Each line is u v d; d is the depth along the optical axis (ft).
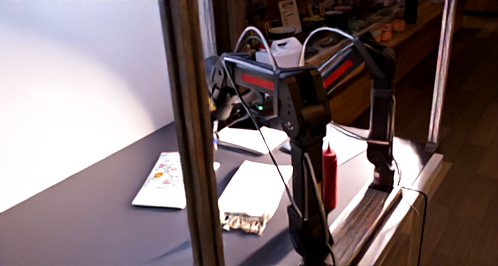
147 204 4.515
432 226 8.558
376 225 4.007
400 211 4.240
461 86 14.801
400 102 13.913
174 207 4.462
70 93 4.959
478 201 9.177
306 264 3.328
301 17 11.558
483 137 11.594
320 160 3.077
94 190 4.855
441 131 12.026
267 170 4.990
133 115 5.754
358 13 12.114
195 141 1.691
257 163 5.175
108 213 4.461
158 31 5.812
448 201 9.235
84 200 4.692
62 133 4.978
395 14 13.115
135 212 4.450
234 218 4.223
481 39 19.506
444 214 8.863
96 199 4.696
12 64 4.383
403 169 4.881
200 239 1.938
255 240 3.970
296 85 2.858
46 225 4.341
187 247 3.938
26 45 4.457
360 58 3.936
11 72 4.391
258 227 4.131
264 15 16.192
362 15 12.995
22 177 4.701
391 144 4.115
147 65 5.776
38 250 4.015
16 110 4.507
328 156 4.085
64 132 4.996
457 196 9.371
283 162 5.162
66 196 4.780
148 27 5.665
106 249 3.975
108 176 5.103
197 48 1.596
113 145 5.589
